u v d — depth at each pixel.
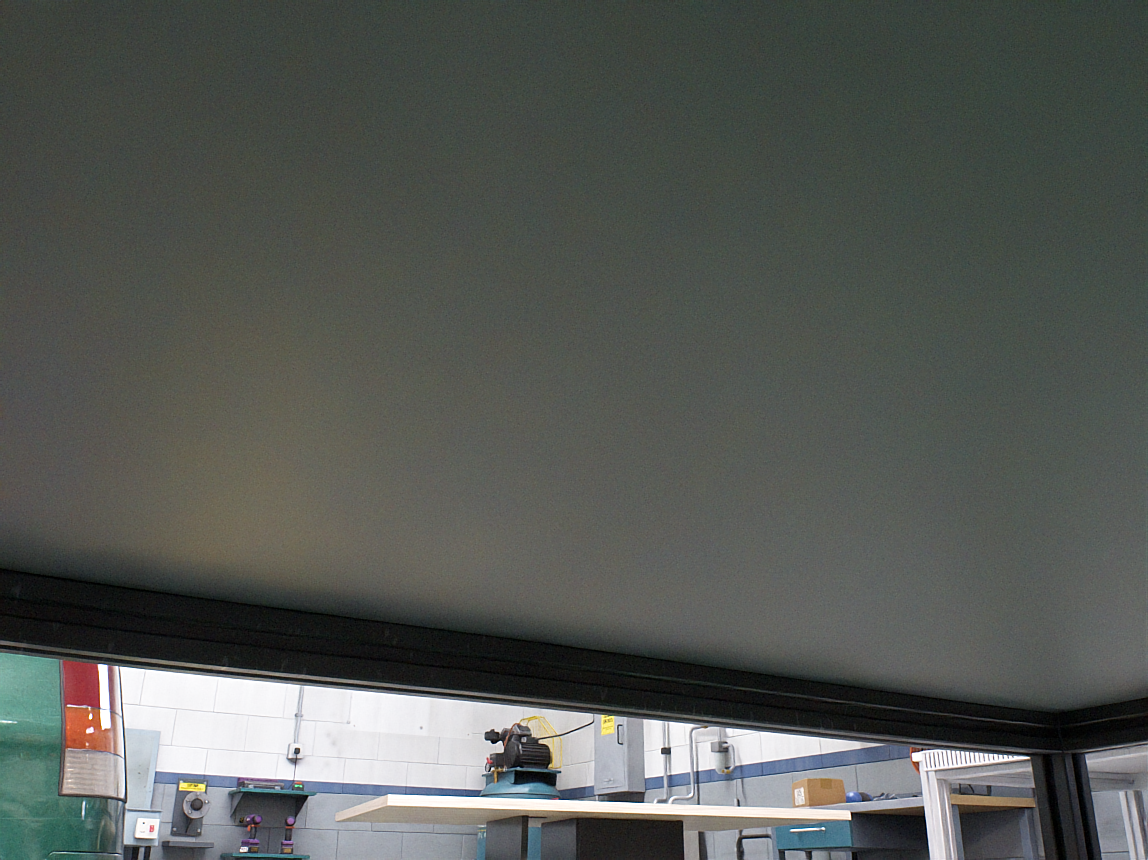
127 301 0.279
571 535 0.466
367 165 0.225
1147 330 0.290
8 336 0.297
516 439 0.364
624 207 0.238
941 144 0.218
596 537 0.468
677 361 0.309
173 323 0.290
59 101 0.207
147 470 0.393
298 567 0.514
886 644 0.670
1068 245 0.252
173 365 0.313
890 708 0.825
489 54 0.195
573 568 0.515
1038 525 0.447
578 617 0.610
